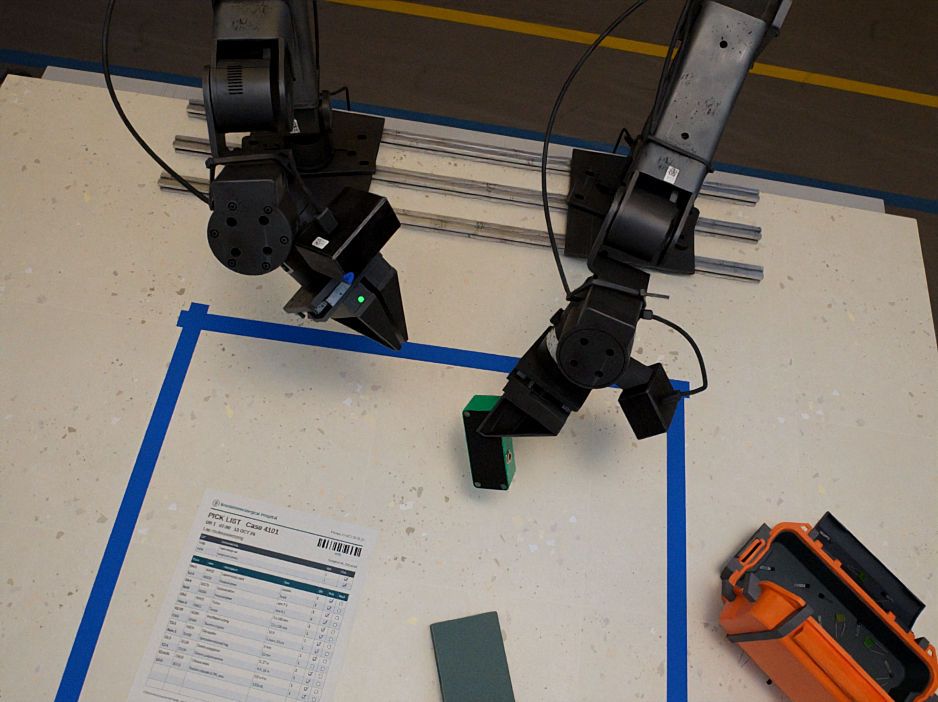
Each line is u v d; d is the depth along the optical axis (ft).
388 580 2.776
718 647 2.787
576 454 3.055
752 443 3.150
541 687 2.671
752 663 2.774
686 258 3.409
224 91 1.781
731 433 3.160
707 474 3.073
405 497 2.913
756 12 2.080
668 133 2.022
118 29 7.128
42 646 2.565
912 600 2.924
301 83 2.819
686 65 2.046
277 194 1.694
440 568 2.813
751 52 2.033
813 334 3.407
